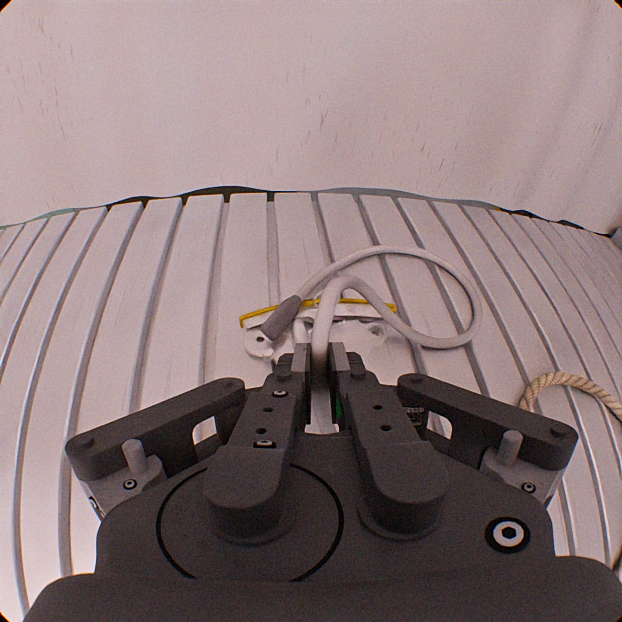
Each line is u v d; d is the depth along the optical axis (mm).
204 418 80
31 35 104
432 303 240
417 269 263
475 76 222
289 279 240
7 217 253
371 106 260
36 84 152
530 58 196
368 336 205
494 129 278
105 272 227
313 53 204
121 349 187
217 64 209
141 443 63
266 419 65
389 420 62
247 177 310
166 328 201
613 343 243
